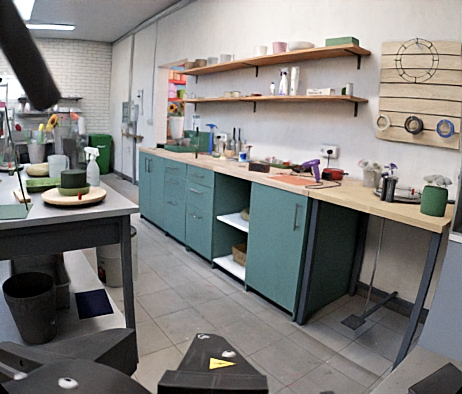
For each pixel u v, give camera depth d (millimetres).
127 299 1451
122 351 148
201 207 2776
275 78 2928
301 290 1958
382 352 1682
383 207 1513
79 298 1759
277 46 2629
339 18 2304
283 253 2030
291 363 1625
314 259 1909
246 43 3205
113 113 6835
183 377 94
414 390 373
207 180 2669
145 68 5297
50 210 1223
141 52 5416
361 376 1494
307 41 2586
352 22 2218
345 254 2246
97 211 1264
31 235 1172
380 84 2084
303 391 1410
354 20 2201
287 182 2030
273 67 2935
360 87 2246
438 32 1700
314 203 1837
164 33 4667
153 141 5182
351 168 2377
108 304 1740
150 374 1478
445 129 1753
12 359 90
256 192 2195
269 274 2148
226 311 2122
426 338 1343
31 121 6060
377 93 2141
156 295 2259
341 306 2219
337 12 2309
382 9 1999
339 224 2110
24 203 1287
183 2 4052
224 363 124
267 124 3067
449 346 1231
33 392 51
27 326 1243
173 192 3177
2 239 1097
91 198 1318
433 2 1667
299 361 1641
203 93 3909
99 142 6538
